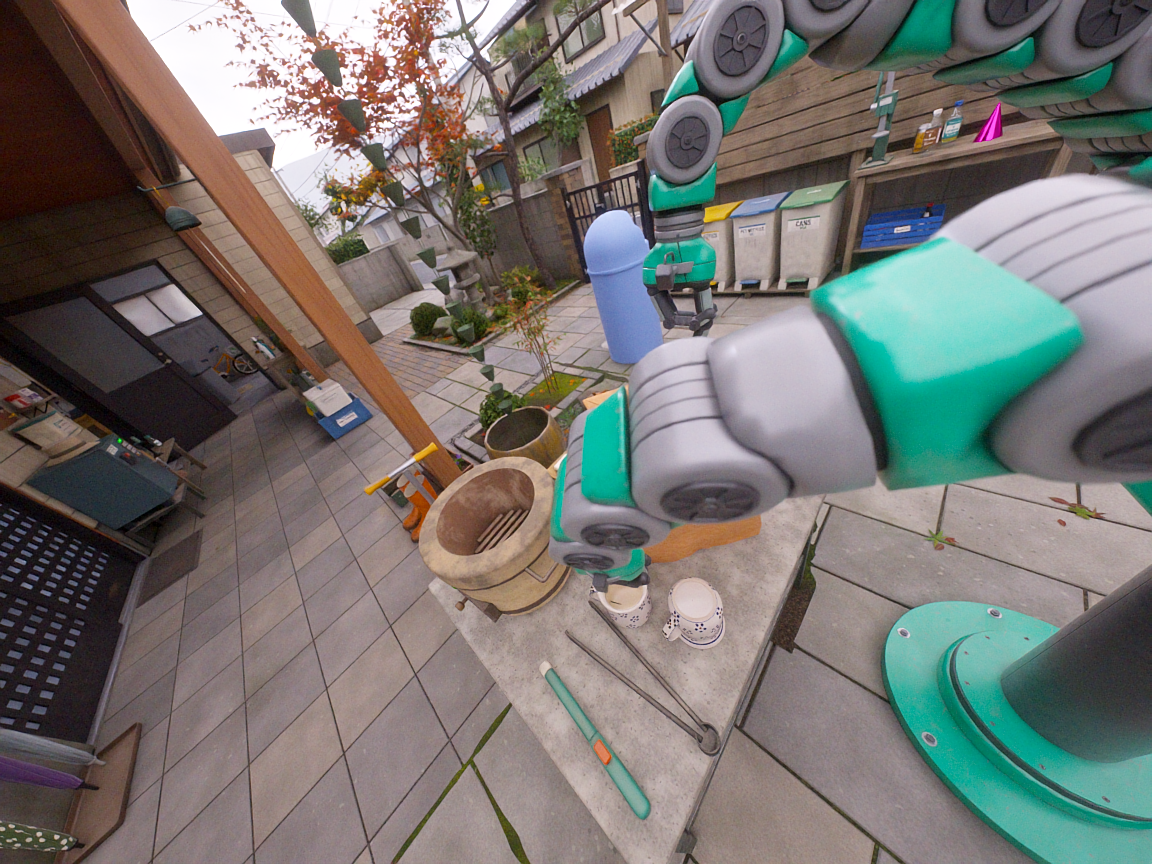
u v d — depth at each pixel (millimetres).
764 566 636
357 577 1835
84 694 1673
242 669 1604
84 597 2098
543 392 2744
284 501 2699
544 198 4699
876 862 739
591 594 638
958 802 764
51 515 2293
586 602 684
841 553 1222
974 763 769
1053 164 1735
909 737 849
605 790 474
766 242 2688
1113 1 259
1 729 1228
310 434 3631
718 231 2862
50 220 3690
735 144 2816
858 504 1339
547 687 590
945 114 2071
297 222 5066
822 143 2485
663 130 337
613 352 2781
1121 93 289
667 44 2723
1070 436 107
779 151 2665
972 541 1133
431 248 1239
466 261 4270
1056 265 108
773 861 776
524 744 1073
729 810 851
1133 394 94
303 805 1123
